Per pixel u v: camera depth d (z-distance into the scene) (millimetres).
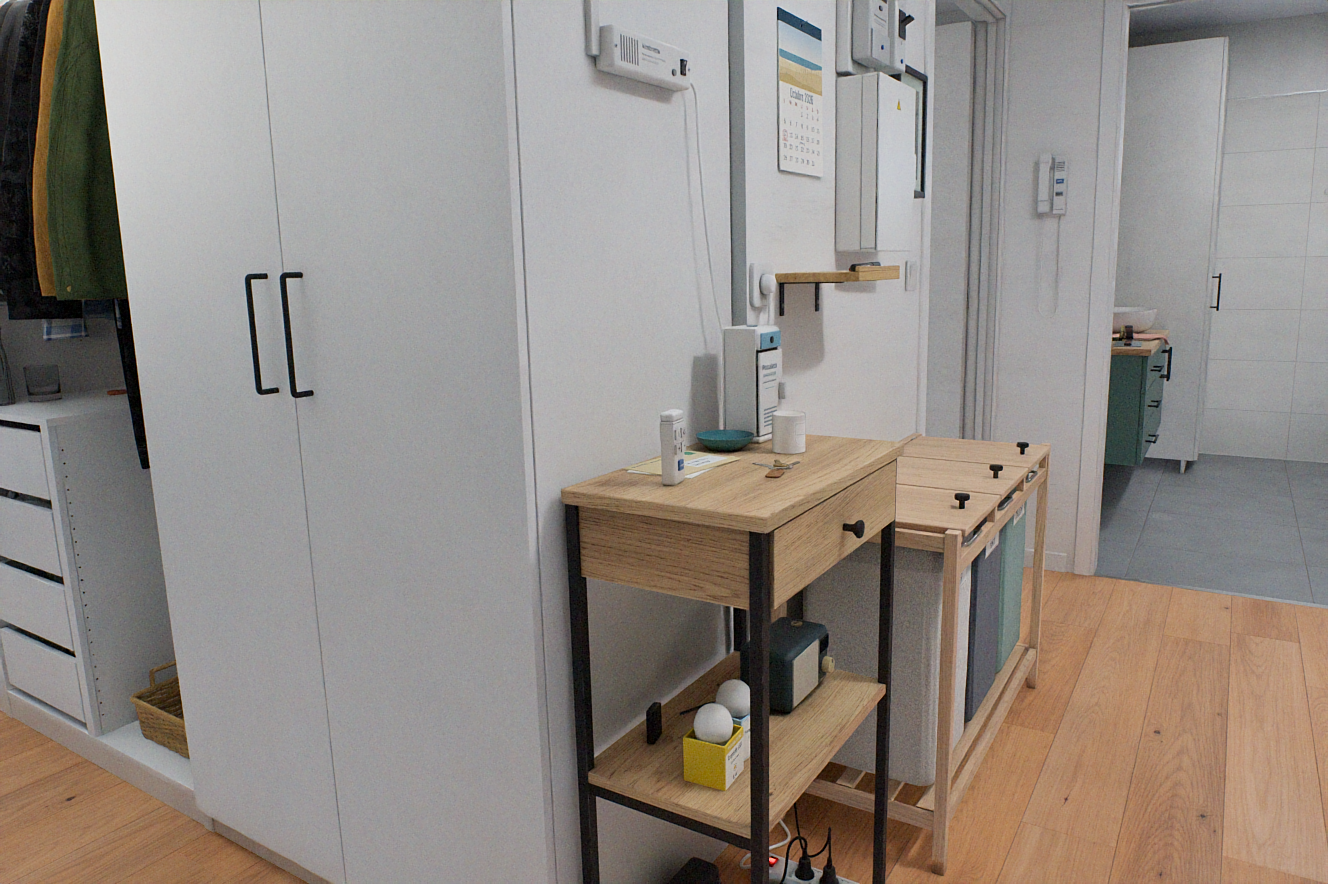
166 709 2264
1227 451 5422
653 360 1492
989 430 3487
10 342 2413
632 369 1442
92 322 2589
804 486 1262
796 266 1865
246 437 1590
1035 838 1863
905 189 2102
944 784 1722
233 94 1453
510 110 1164
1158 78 4722
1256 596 3148
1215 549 3677
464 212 1225
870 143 1944
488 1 1144
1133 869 1754
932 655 1747
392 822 1548
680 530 1202
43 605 2242
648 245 1453
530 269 1218
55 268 1829
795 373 1902
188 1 1478
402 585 1426
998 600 2194
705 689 1624
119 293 1929
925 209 2540
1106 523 4087
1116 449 4001
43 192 1844
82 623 2157
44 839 1929
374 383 1382
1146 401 3976
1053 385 3381
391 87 1260
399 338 1335
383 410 1381
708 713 1314
